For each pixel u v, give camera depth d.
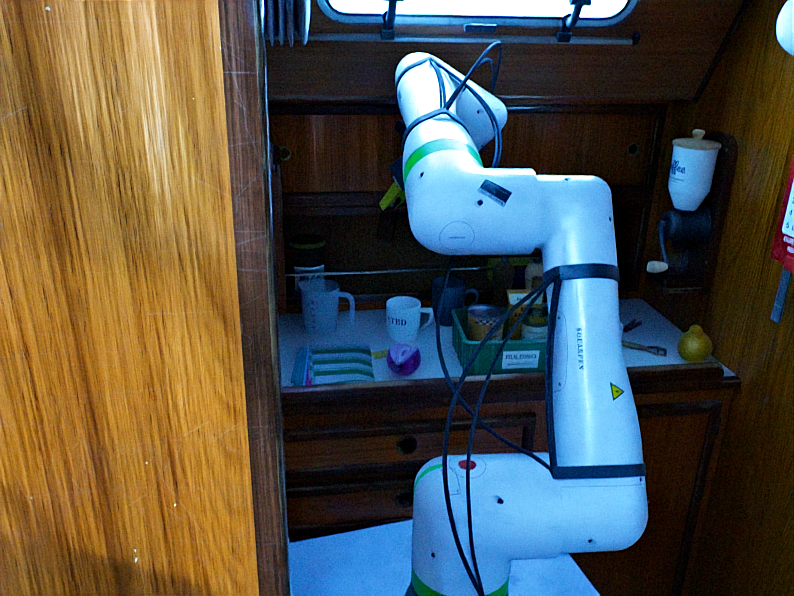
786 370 1.349
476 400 1.401
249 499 0.461
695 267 1.611
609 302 0.977
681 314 1.702
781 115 1.335
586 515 0.901
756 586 1.464
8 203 0.381
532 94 1.545
